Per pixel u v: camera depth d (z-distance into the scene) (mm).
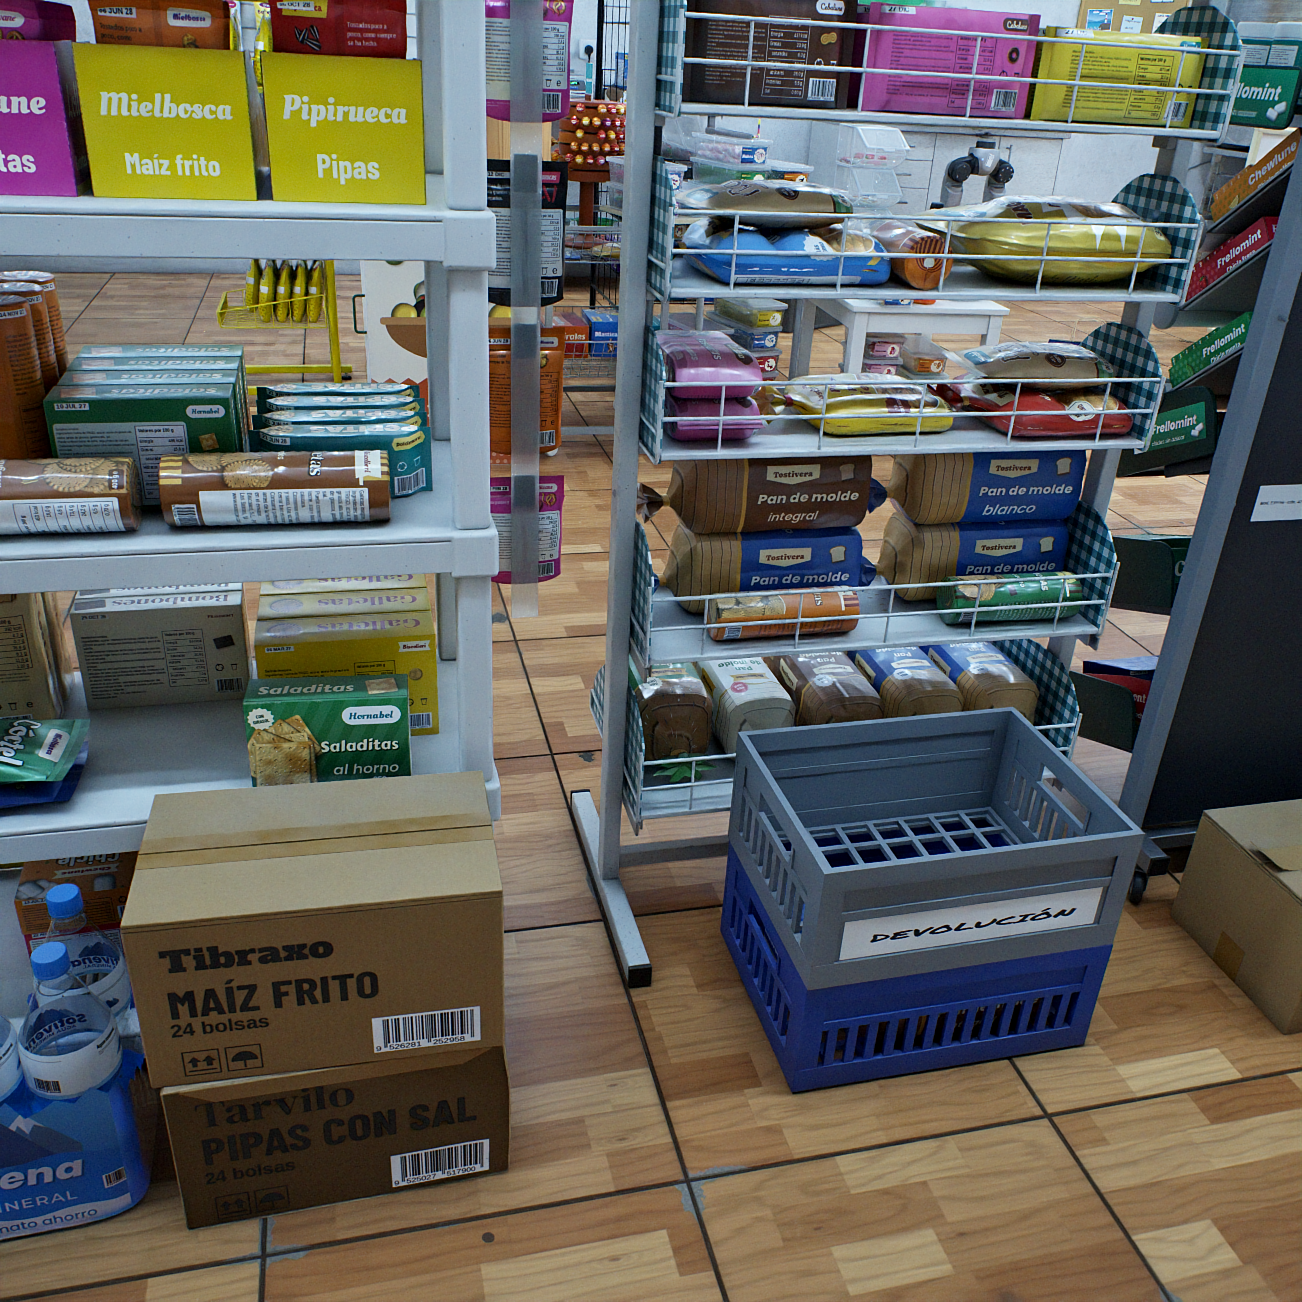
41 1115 1146
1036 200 1455
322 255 1045
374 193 1080
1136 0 6337
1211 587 1626
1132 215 1433
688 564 1561
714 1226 1270
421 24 1252
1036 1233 1283
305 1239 1229
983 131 5591
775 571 1586
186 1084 1150
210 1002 1110
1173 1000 1619
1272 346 1454
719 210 1259
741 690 1697
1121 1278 1240
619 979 1598
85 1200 1211
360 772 1311
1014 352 1518
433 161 1314
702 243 1356
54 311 1271
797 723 1749
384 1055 1187
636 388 1405
